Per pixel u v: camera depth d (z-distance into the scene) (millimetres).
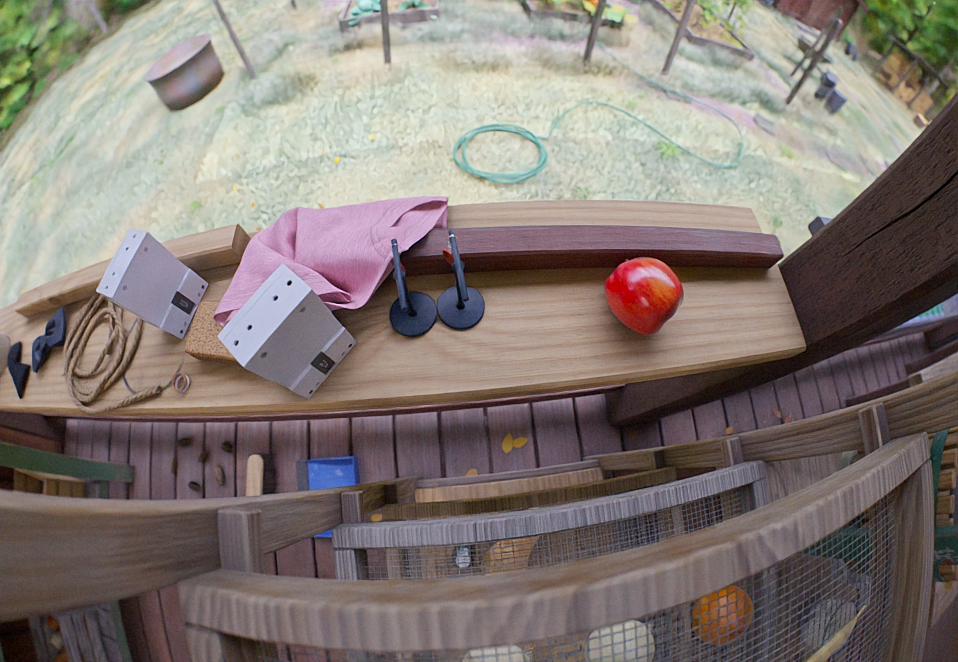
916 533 121
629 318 333
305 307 259
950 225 145
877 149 3482
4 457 420
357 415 998
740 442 395
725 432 1115
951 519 145
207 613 109
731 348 372
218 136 2844
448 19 3434
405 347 365
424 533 322
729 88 3232
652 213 434
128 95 3319
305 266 348
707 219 436
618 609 118
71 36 5285
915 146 163
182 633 802
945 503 159
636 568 130
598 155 2729
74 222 2532
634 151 2737
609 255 374
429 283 390
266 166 2611
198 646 102
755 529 132
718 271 407
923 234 182
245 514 165
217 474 1007
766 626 273
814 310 358
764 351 372
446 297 380
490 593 129
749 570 121
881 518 162
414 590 138
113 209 2521
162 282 314
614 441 1110
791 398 1160
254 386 346
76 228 2465
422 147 2670
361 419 1119
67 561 61
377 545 316
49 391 324
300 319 261
